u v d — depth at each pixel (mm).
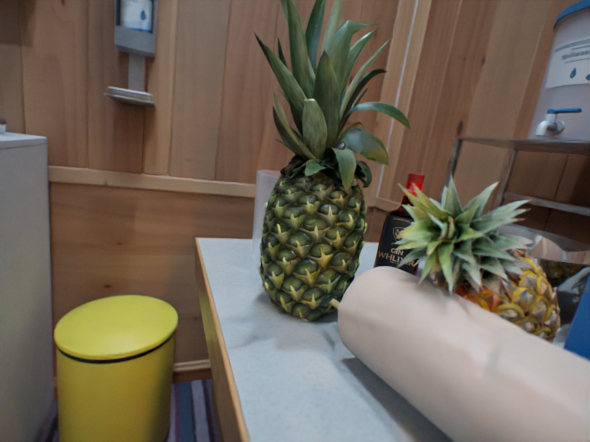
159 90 950
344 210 321
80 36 854
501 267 250
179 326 1164
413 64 1166
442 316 220
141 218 1024
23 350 787
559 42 544
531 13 788
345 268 336
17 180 706
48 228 912
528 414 156
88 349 737
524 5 805
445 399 191
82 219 966
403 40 1186
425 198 255
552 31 742
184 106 985
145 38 842
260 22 999
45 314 926
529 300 271
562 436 143
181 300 1142
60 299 1002
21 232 740
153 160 993
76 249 981
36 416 899
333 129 318
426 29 1114
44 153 852
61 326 799
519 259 270
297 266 324
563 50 531
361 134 326
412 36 1178
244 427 216
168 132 988
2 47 805
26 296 787
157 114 965
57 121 883
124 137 950
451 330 208
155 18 840
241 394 243
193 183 1045
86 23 852
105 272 1028
